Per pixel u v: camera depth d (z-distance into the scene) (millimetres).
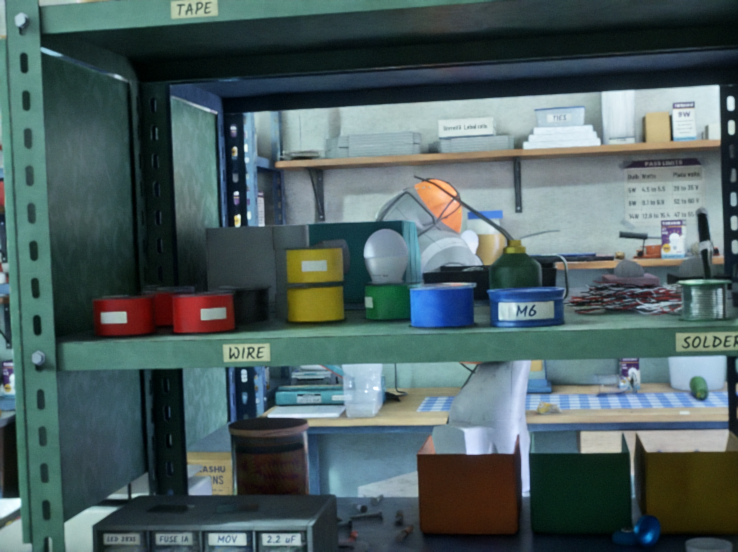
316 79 1803
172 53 1505
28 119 1187
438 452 2445
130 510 1312
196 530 1231
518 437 1820
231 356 1166
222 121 1987
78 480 1342
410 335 1137
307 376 3519
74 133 1366
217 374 1926
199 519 1256
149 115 1580
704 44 1459
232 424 1446
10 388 3498
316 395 3336
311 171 3706
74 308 1348
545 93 1905
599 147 3345
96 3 1174
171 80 1562
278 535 1218
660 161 3532
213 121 1954
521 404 2475
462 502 1702
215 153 1960
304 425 1427
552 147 3367
